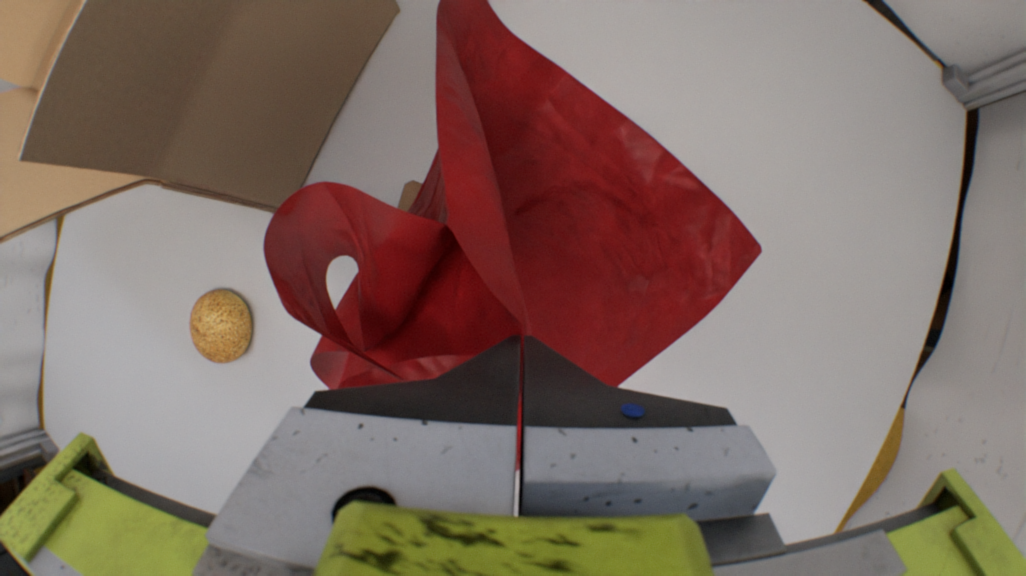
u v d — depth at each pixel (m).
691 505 0.054
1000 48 0.225
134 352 0.371
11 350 0.315
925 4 0.271
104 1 0.088
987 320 0.270
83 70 0.098
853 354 0.342
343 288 0.357
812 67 0.332
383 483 0.050
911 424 0.329
